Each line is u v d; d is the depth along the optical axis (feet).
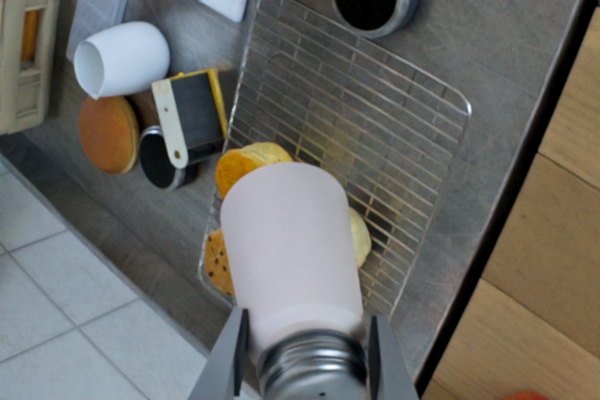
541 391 2.143
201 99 2.607
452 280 2.243
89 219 3.229
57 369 2.587
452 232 2.196
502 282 2.132
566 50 1.863
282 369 0.882
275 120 2.515
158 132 2.787
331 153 2.325
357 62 2.238
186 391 2.666
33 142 3.589
